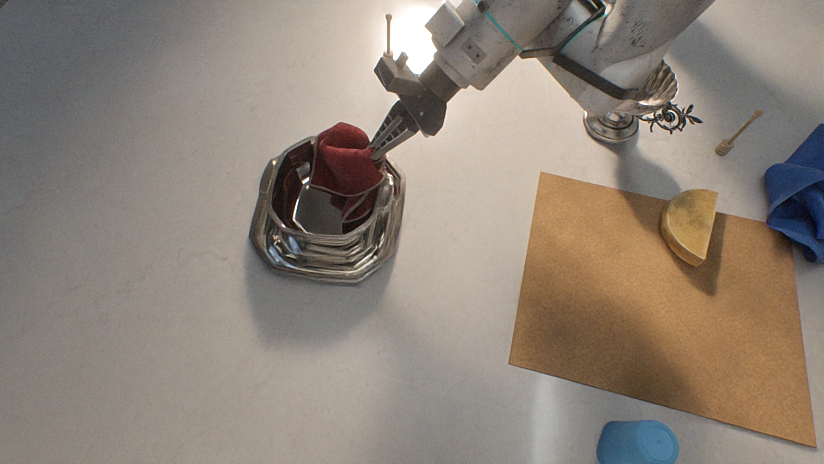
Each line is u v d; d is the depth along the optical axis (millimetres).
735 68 1030
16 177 835
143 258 780
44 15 1005
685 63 1031
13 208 810
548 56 689
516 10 613
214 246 795
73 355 710
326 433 677
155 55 973
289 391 700
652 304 781
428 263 799
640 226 845
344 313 755
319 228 798
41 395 684
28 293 747
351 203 797
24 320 729
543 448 682
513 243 823
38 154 858
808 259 815
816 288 812
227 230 809
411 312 760
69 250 781
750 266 820
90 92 924
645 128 948
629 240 831
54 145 868
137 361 709
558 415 702
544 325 757
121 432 668
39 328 725
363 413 691
